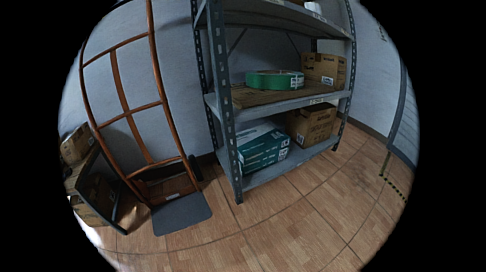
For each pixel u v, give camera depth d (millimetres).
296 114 808
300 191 701
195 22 428
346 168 772
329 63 607
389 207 367
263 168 725
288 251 424
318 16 332
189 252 444
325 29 513
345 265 248
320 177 760
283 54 813
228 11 377
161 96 436
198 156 929
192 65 641
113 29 312
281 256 409
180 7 436
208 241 501
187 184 821
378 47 579
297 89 524
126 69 485
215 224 583
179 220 591
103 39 305
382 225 305
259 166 701
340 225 456
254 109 444
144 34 296
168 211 635
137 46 454
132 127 445
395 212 293
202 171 920
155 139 744
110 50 256
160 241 472
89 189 410
